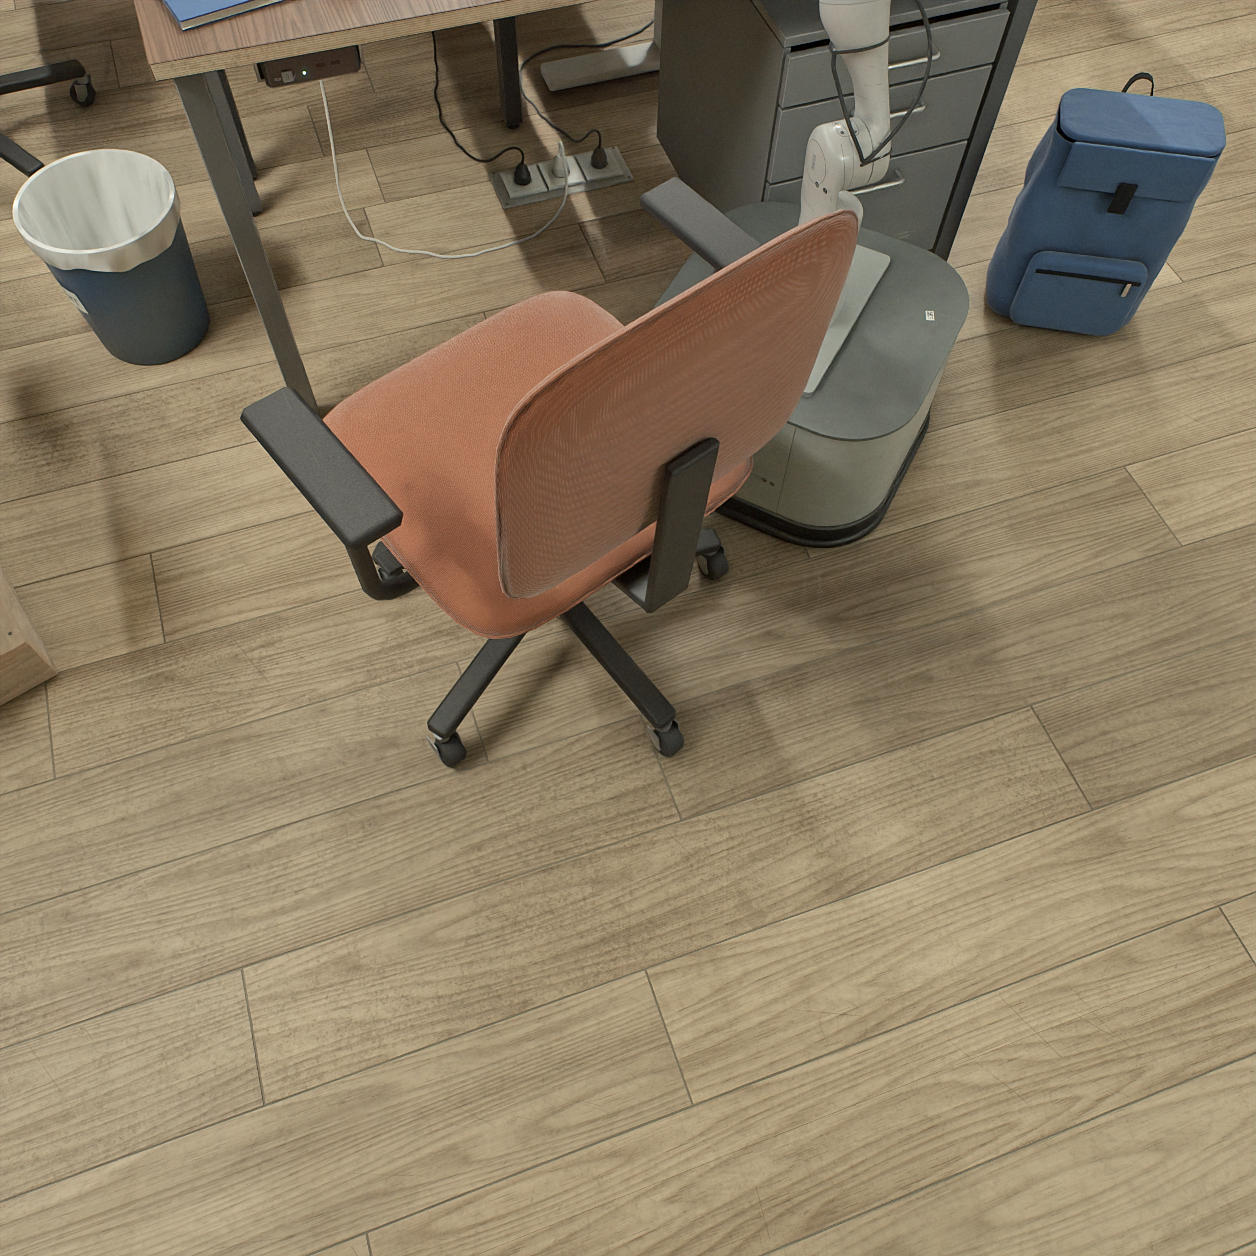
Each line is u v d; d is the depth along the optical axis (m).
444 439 1.443
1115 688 1.805
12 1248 1.384
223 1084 1.481
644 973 1.562
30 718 1.746
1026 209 2.020
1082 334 2.207
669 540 1.236
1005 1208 1.422
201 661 1.802
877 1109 1.478
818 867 1.644
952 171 2.046
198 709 1.759
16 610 1.819
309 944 1.576
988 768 1.730
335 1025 1.521
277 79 1.487
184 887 1.614
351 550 1.288
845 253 1.050
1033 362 2.167
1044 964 1.578
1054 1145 1.460
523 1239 1.395
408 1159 1.439
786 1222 1.410
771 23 1.740
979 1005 1.548
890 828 1.677
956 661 1.825
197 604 1.857
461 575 1.342
